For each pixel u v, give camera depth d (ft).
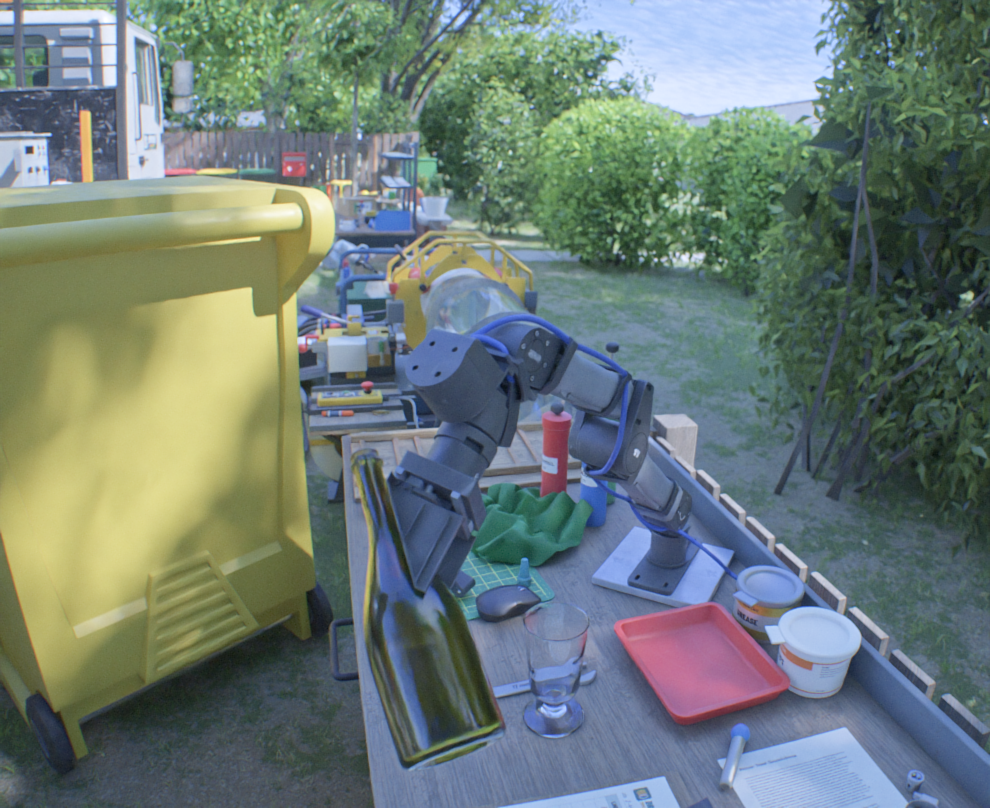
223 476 5.431
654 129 28.722
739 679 3.168
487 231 38.114
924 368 9.557
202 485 5.281
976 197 10.109
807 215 10.819
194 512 5.260
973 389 8.327
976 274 9.824
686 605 3.672
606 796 2.475
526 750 2.685
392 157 15.902
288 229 5.049
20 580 4.083
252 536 5.777
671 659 3.280
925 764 2.689
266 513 5.859
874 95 8.947
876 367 9.553
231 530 5.586
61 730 4.437
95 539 4.580
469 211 48.052
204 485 5.296
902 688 2.896
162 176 21.142
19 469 4.038
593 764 2.644
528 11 35.216
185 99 20.776
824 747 2.784
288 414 5.779
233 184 5.379
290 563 6.098
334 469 9.305
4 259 3.437
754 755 2.733
